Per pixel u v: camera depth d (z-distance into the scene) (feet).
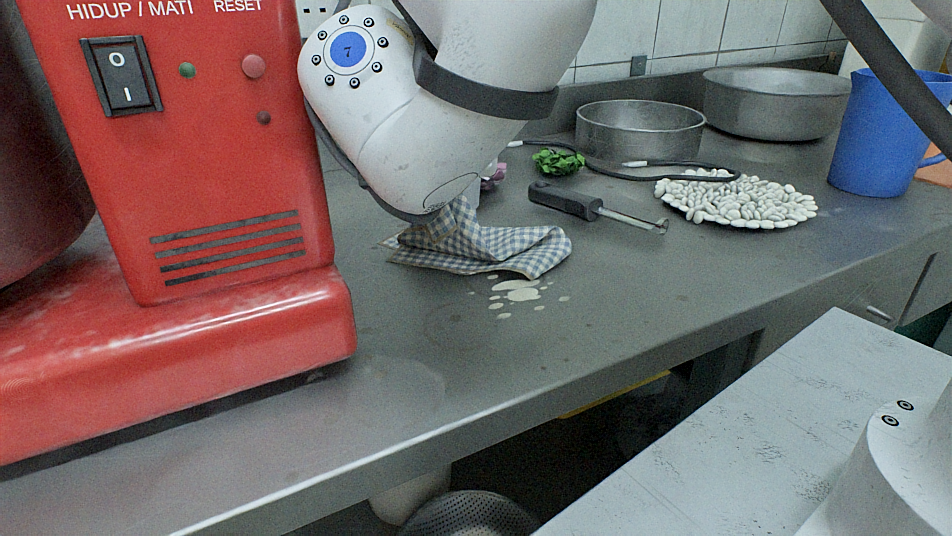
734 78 3.591
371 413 1.253
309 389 1.327
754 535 1.028
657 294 1.694
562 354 1.437
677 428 1.271
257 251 1.219
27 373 1.005
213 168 1.098
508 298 1.684
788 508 1.078
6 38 1.045
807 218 2.191
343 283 1.278
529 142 3.104
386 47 0.907
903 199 2.358
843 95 2.907
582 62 3.288
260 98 1.081
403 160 0.883
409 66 0.918
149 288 1.144
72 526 1.002
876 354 1.502
